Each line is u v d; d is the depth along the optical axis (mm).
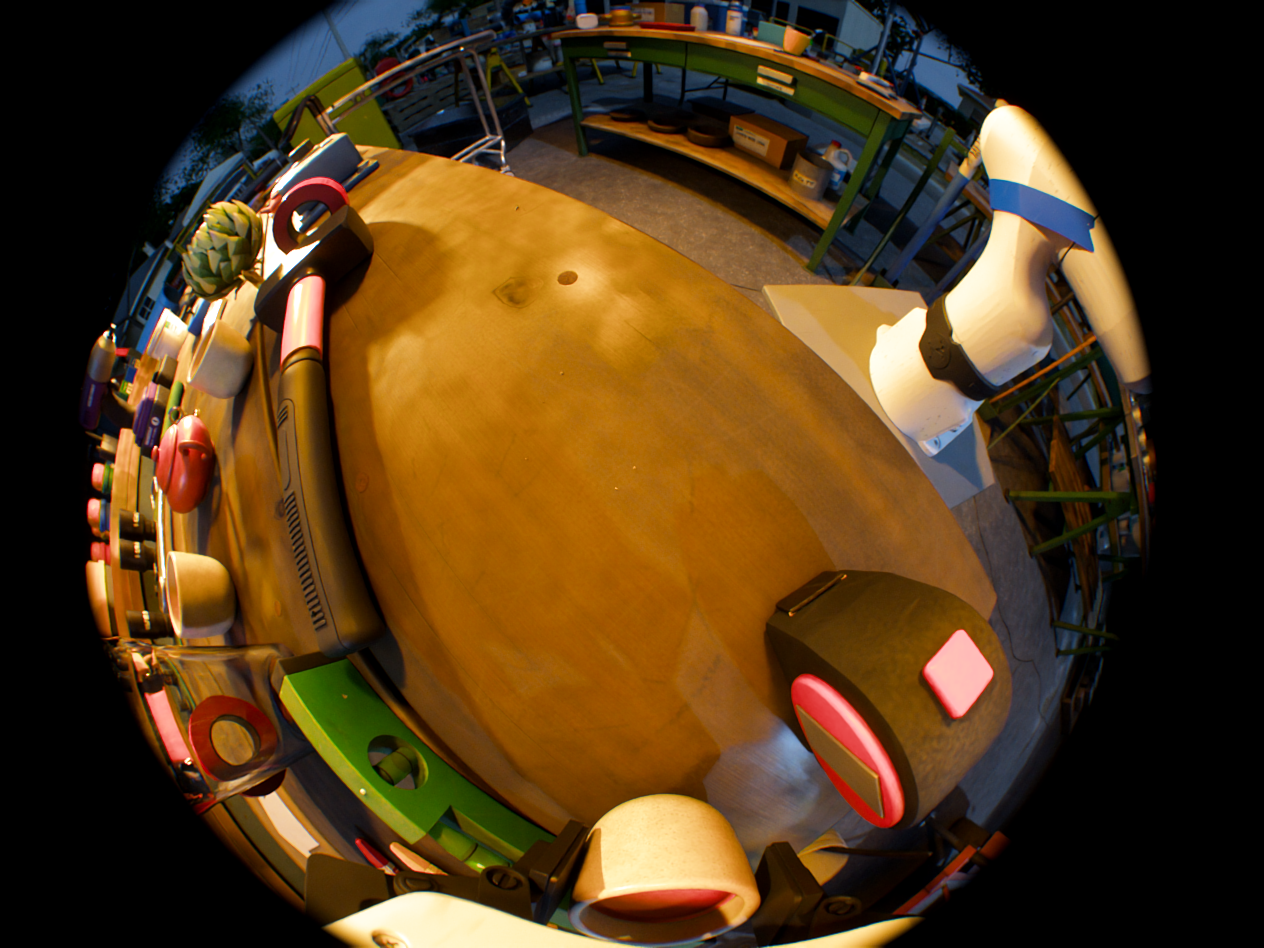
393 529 121
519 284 144
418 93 1660
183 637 56
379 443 130
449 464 126
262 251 236
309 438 108
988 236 398
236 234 109
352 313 154
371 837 77
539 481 122
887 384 302
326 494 107
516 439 126
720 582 110
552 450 124
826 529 111
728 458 120
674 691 102
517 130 1375
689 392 126
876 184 802
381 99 1730
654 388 127
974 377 184
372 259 165
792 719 95
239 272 135
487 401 131
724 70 514
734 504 116
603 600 111
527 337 136
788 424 121
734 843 55
